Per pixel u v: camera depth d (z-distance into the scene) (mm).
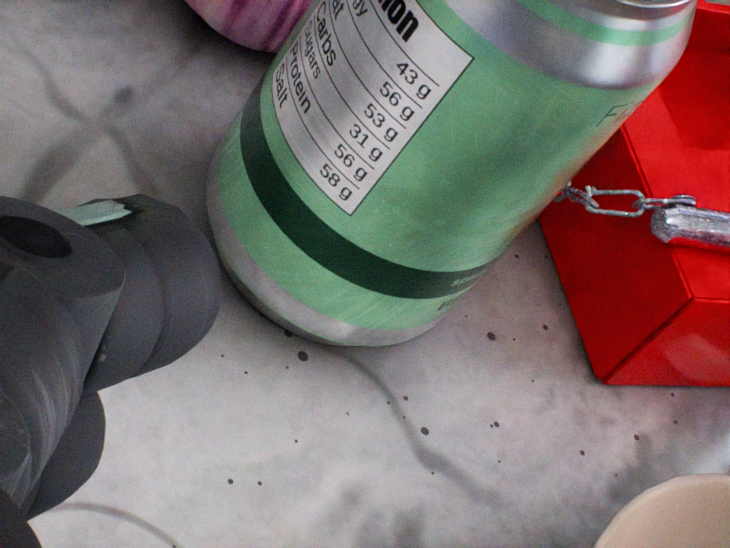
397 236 356
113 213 134
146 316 129
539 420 416
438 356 413
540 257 449
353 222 356
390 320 380
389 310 377
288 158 359
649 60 326
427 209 349
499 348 424
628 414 431
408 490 386
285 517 367
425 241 357
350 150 346
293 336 396
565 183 358
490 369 418
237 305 393
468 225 354
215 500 361
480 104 326
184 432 367
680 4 320
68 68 410
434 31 321
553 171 345
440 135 334
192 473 362
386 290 370
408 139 337
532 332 432
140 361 131
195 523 356
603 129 339
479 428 406
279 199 365
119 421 361
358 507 377
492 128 330
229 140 385
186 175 408
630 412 432
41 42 411
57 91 405
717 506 364
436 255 361
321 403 388
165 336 133
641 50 323
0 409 100
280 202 365
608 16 315
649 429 432
